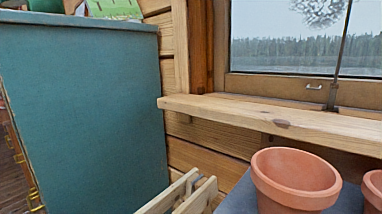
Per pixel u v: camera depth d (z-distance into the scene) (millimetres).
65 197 412
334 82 318
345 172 295
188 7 469
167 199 443
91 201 466
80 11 616
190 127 576
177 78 543
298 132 276
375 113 303
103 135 466
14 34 300
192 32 481
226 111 358
